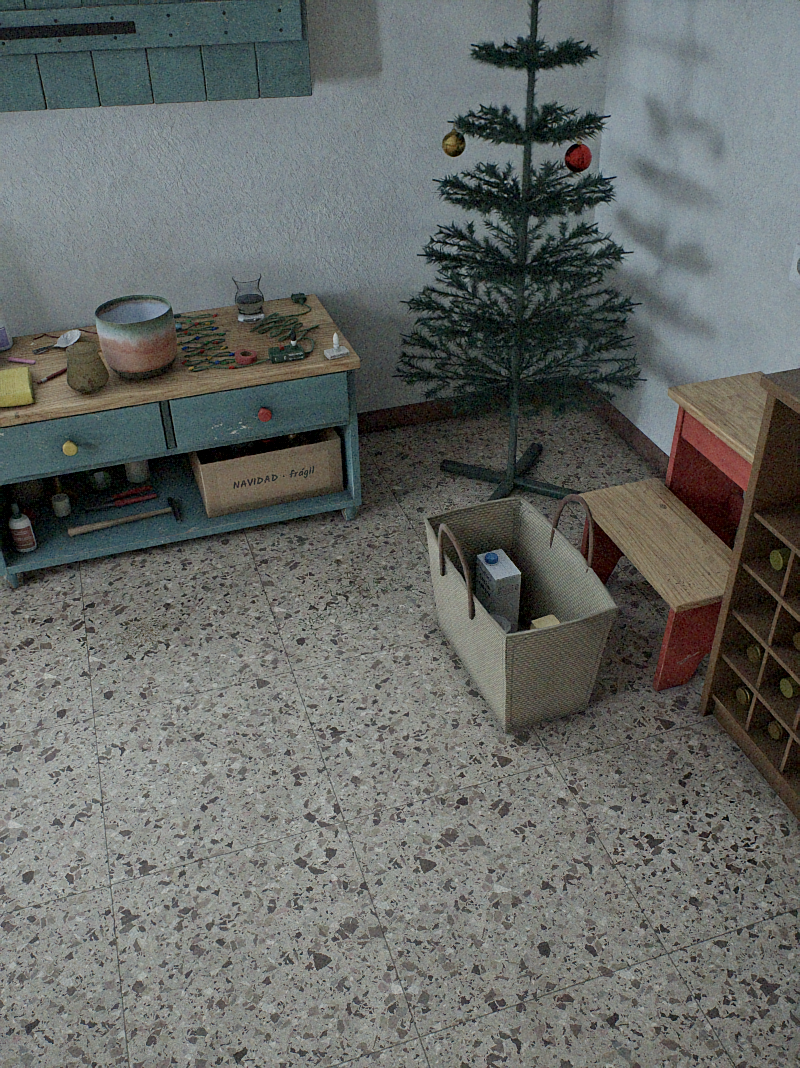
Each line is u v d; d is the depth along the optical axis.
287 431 2.230
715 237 2.151
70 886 1.593
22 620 2.154
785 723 1.628
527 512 2.008
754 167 1.978
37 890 1.588
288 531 2.411
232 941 1.506
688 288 2.291
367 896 1.565
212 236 2.359
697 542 1.926
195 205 2.306
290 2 1.940
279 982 1.449
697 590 1.803
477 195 2.149
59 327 2.365
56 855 1.643
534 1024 1.387
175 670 2.011
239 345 2.241
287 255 2.443
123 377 2.119
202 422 2.134
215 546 2.366
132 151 2.198
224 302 2.460
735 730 1.801
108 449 2.100
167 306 2.110
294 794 1.739
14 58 1.956
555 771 1.767
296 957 1.481
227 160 2.273
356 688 1.955
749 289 2.074
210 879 1.598
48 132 2.123
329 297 2.540
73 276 2.309
